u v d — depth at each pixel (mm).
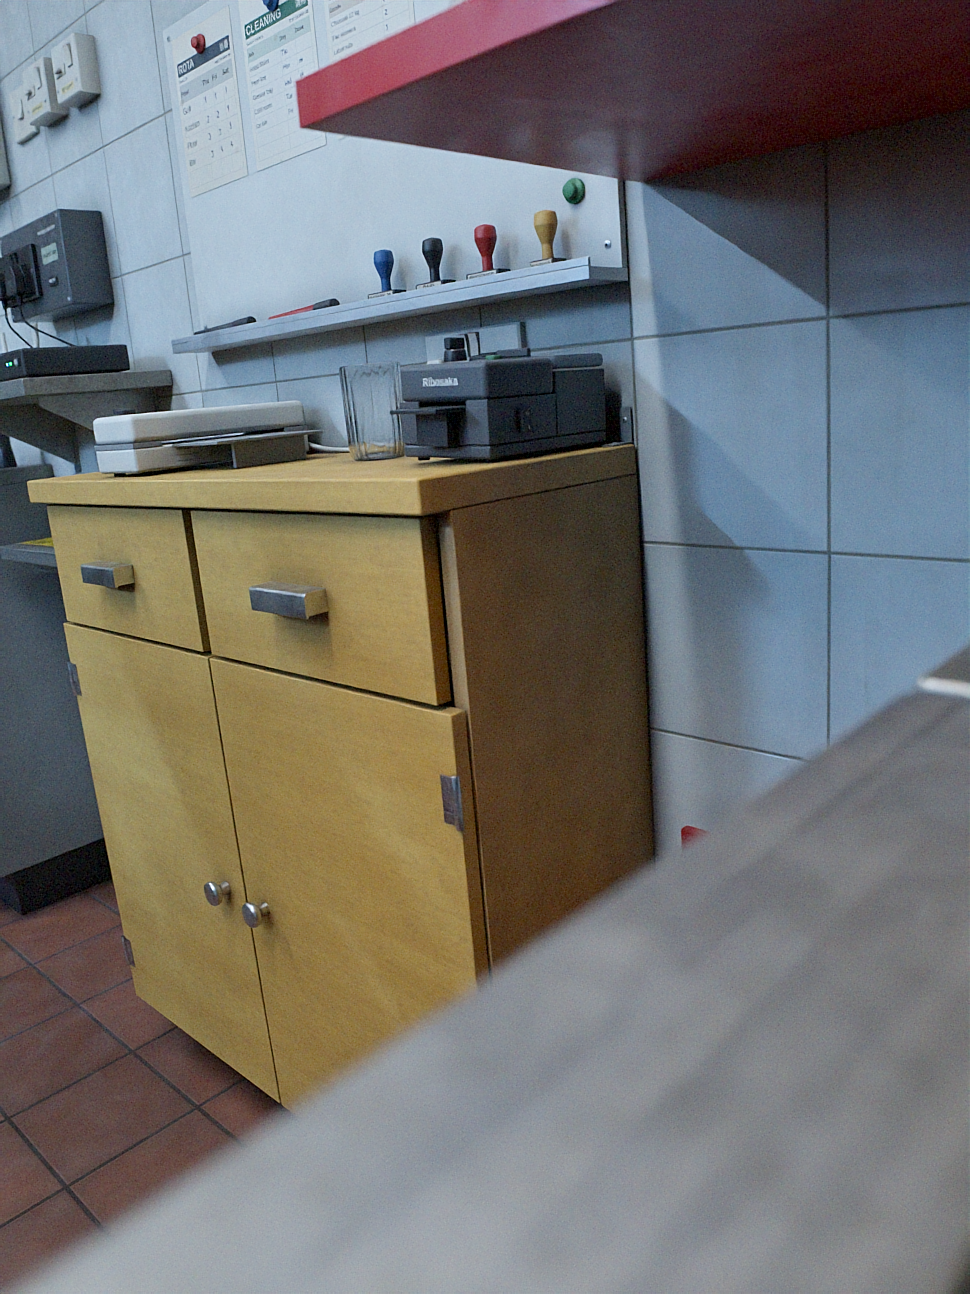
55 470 1927
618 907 212
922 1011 168
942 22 513
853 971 182
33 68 1557
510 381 855
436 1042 172
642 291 927
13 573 1902
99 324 1670
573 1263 125
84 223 1562
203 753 1151
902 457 795
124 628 1222
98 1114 1390
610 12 471
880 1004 171
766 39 526
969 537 773
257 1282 126
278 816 1064
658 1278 122
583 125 681
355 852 975
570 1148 145
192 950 1309
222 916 1220
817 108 677
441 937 908
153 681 1199
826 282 804
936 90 647
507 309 1045
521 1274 124
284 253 1264
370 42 1074
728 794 993
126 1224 137
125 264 1566
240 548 992
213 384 1467
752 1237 126
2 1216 1211
